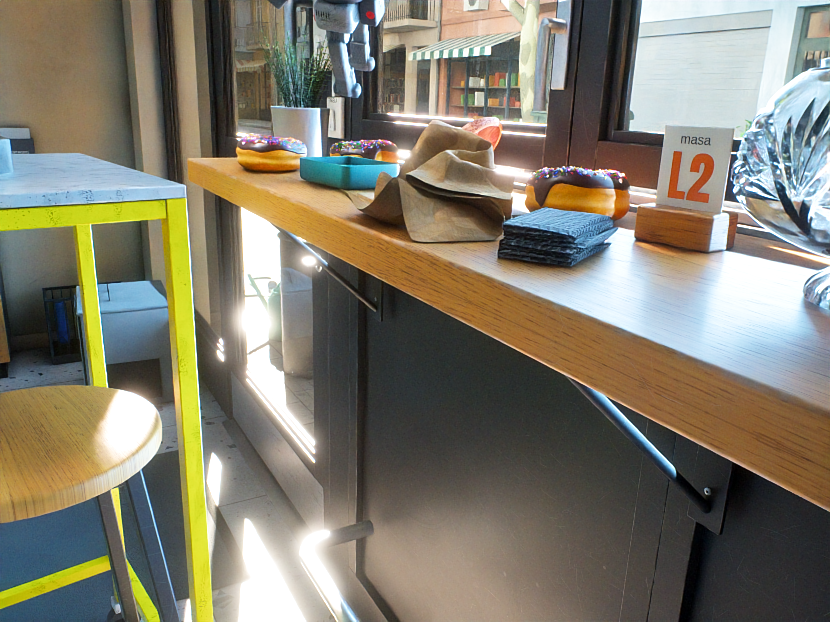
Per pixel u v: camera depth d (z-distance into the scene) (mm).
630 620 828
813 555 633
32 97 2981
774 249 568
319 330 1662
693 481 712
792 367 305
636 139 751
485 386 1077
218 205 2354
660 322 364
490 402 1069
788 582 659
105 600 1646
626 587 827
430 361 1221
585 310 381
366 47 916
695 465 708
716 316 378
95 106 3107
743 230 654
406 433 1337
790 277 473
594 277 455
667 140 573
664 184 581
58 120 3051
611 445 847
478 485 1128
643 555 796
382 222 633
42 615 1593
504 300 434
